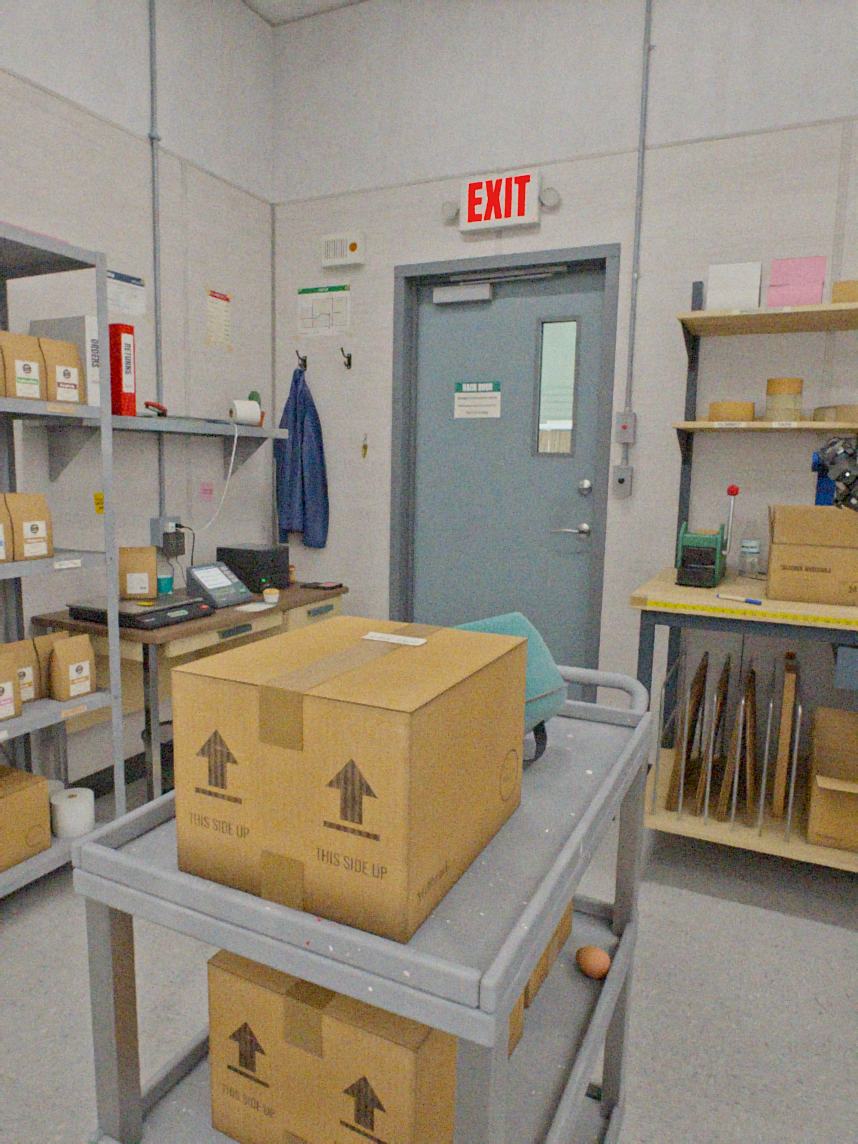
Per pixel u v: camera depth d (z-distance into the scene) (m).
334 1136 0.767
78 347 2.323
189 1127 0.855
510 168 2.974
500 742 0.840
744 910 2.186
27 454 2.457
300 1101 0.783
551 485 3.163
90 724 2.667
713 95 2.636
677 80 2.680
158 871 0.712
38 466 2.497
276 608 2.781
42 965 1.880
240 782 0.714
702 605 2.110
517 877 0.767
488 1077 0.591
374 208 3.251
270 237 3.475
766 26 2.540
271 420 3.592
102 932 0.774
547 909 0.688
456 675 0.733
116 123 2.656
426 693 0.674
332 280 3.381
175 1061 0.916
